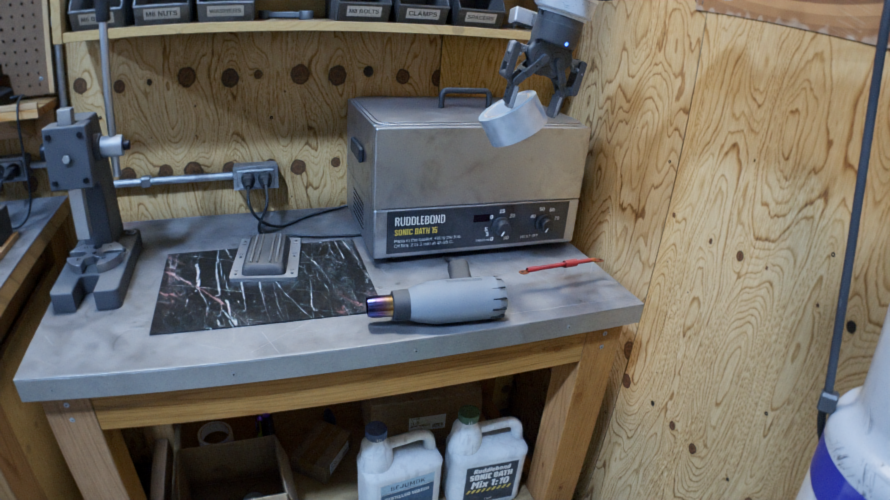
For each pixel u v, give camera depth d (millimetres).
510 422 1206
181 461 1152
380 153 979
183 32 894
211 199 1238
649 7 1051
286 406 857
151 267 994
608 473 1326
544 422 1210
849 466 224
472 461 1171
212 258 1044
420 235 1077
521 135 859
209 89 1132
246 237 1152
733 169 899
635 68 1122
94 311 835
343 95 1246
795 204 780
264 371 791
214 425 1382
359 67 1230
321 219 1271
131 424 770
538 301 1000
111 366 716
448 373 945
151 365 732
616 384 1282
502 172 1083
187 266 1005
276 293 946
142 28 862
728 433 938
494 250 1187
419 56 1268
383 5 1010
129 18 905
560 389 1133
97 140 812
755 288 871
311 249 1116
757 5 793
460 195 1072
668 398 1103
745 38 832
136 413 765
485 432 1226
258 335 832
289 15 1039
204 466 1190
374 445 1089
